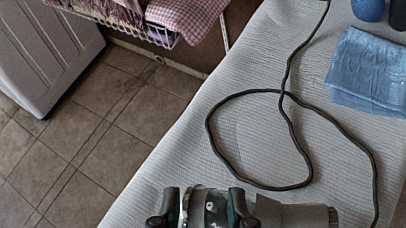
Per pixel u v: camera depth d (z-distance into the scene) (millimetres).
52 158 1781
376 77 647
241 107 679
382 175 554
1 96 2112
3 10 1389
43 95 1803
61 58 1816
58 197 1654
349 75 659
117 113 1854
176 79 1900
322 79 678
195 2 983
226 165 617
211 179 614
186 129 669
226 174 614
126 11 1011
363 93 633
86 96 1959
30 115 1970
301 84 681
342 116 629
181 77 1901
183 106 1801
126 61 2040
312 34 727
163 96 1857
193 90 1841
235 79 712
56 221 1587
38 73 1719
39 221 1603
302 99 663
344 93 644
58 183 1696
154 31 1156
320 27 750
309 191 569
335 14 763
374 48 680
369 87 638
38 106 1801
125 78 1972
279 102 653
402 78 620
